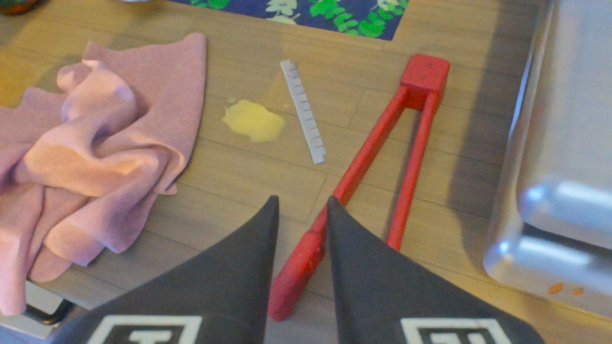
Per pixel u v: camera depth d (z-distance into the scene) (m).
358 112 0.362
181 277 0.102
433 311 0.090
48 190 0.348
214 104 0.387
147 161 0.327
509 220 0.236
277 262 0.305
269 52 0.411
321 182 0.333
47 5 0.495
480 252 0.291
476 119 0.344
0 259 0.324
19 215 0.325
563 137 0.188
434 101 0.326
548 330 0.262
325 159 0.343
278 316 0.270
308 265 0.276
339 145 0.348
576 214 0.177
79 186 0.340
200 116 0.372
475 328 0.084
